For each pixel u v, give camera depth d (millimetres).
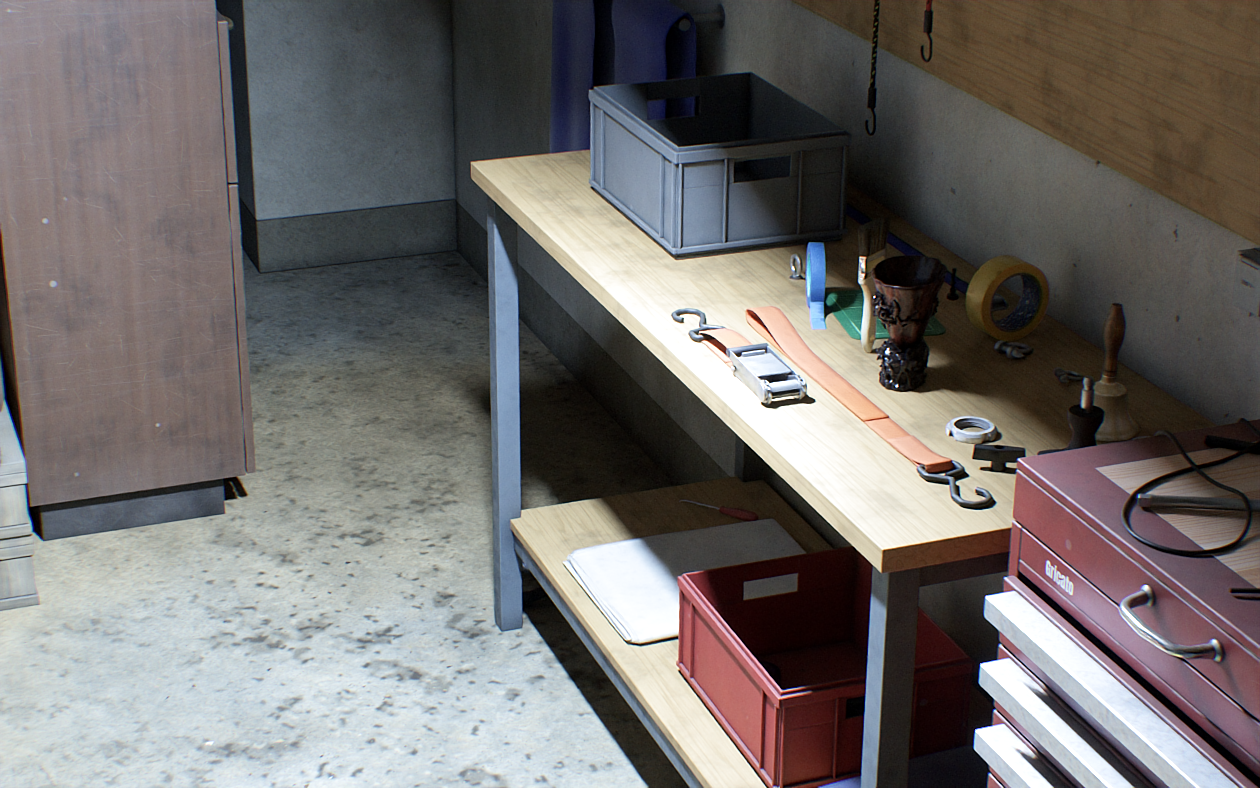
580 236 3406
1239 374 2719
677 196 3271
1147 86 2796
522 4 5108
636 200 3428
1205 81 2681
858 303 3146
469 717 3768
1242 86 2614
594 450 4756
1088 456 2325
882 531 2501
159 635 4016
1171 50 2737
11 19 3939
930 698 3184
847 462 2667
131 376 4259
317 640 4003
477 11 5439
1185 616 2065
